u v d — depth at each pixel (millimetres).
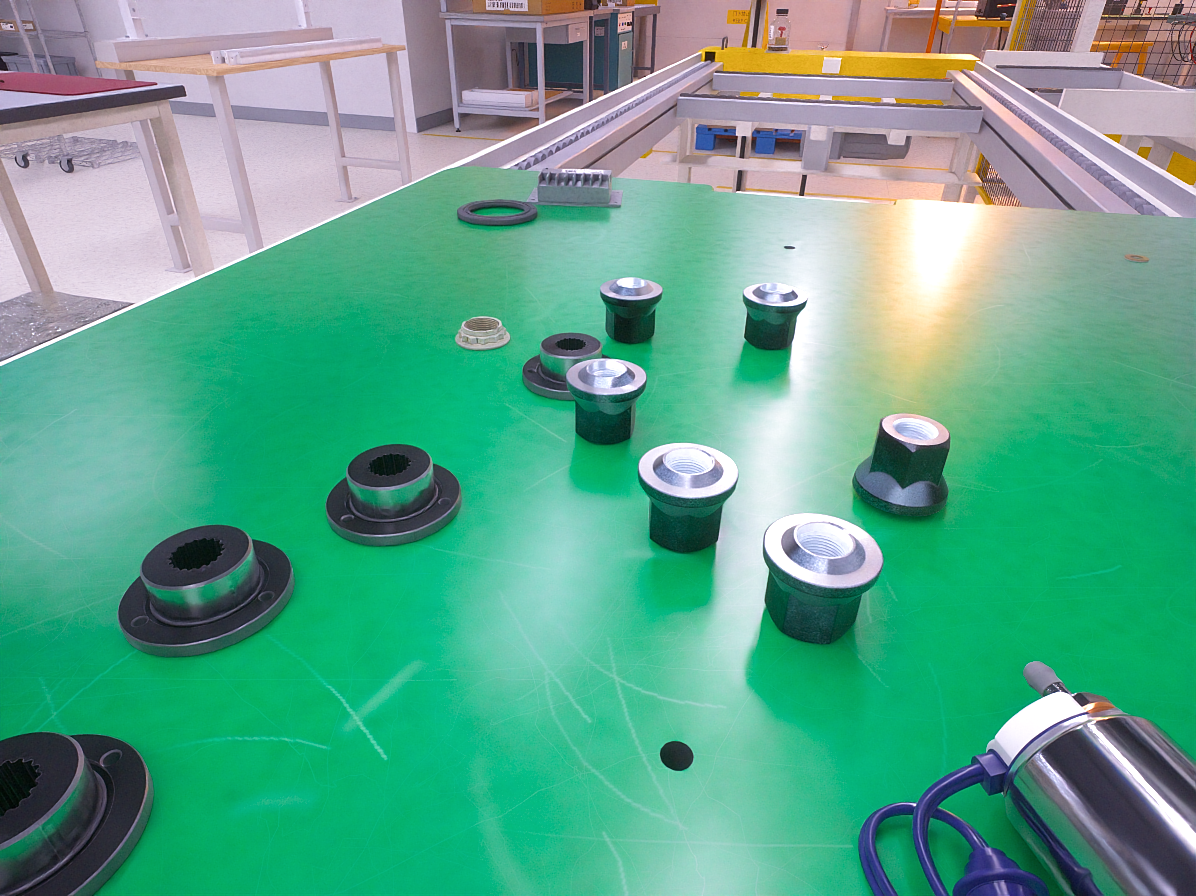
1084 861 192
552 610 311
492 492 382
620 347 537
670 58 9104
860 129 2465
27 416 439
